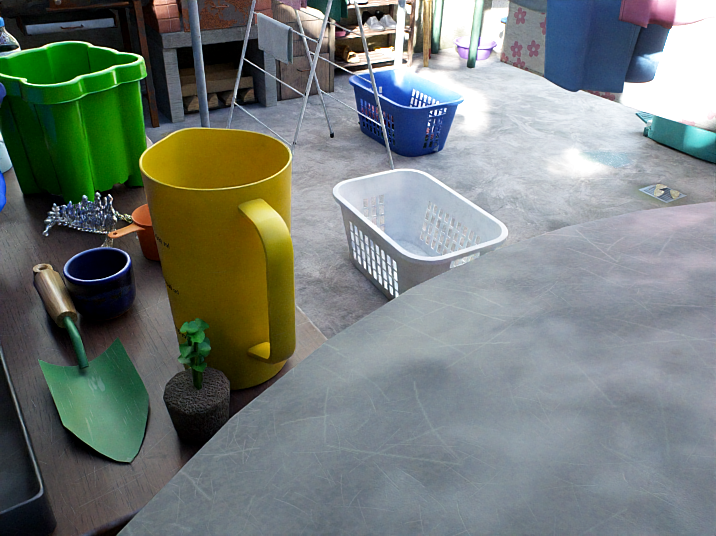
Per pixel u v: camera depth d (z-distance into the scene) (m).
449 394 0.241
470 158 3.077
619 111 3.723
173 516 0.210
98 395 0.591
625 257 0.335
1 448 0.534
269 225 0.466
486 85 4.068
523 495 0.191
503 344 0.267
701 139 3.086
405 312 0.307
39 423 0.562
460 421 0.225
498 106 3.732
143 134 0.917
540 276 0.323
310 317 1.990
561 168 3.010
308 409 0.248
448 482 0.200
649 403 0.221
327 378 0.265
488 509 0.188
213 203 0.479
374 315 0.309
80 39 3.430
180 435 0.544
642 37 1.226
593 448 0.205
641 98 2.068
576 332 0.266
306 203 2.632
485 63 4.501
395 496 0.199
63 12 2.903
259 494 0.211
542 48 2.354
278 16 3.452
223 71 3.594
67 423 0.543
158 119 3.275
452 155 3.101
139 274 0.762
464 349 0.268
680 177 2.966
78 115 0.811
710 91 1.872
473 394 0.238
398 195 2.327
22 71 0.883
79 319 0.686
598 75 1.207
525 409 0.225
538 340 0.265
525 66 2.440
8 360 0.629
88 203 0.829
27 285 0.736
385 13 4.372
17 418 0.561
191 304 0.543
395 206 2.342
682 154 3.201
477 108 3.691
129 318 0.690
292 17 3.498
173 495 0.219
